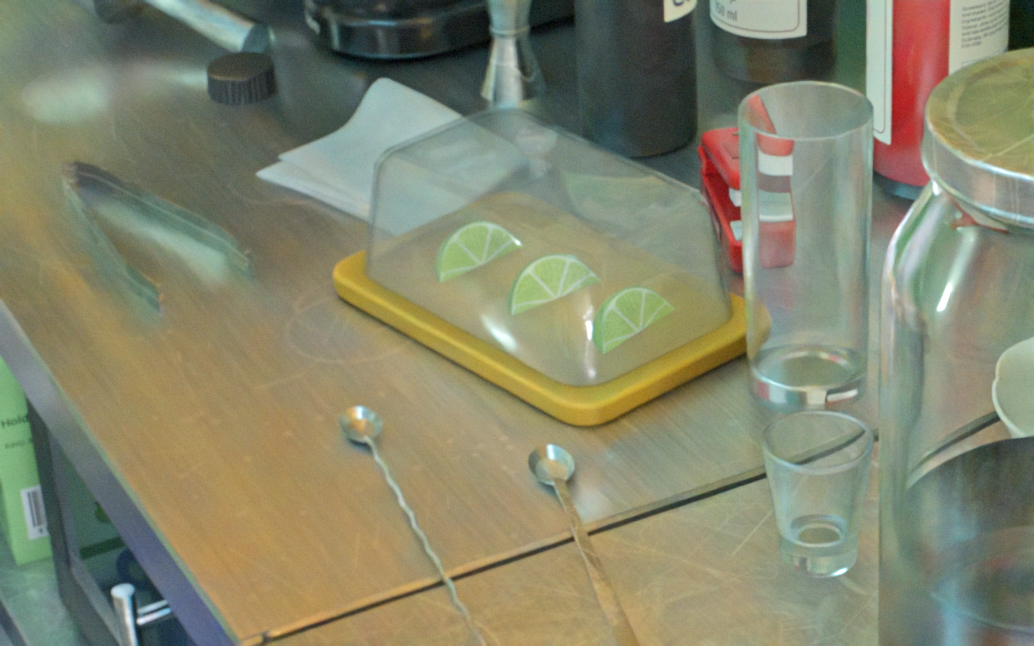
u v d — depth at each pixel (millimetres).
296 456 1326
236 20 1699
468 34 1713
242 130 1625
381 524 1280
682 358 1388
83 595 1704
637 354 1390
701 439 1350
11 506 1804
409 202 1536
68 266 1481
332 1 1712
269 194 1556
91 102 1656
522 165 1562
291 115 1643
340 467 1320
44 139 1612
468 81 1686
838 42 1745
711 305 1434
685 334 1408
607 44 1567
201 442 1334
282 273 1479
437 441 1342
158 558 1283
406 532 1275
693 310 1429
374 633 1208
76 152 1598
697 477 1322
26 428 1784
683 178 1582
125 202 1542
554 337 1402
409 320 1417
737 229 1484
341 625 1212
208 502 1290
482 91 1669
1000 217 1002
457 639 1207
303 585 1237
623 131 1593
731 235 1484
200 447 1331
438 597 1233
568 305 1430
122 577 1626
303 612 1219
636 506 1299
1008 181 994
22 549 1823
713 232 1528
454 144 1571
